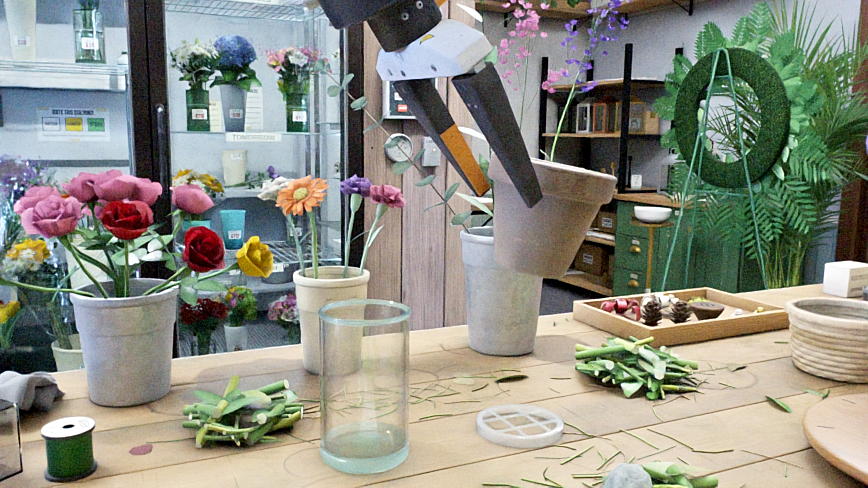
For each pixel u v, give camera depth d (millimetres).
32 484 735
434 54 511
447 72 512
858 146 4003
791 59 2864
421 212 2969
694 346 1251
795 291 1713
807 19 4260
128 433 862
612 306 1359
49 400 918
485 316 1173
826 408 874
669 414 943
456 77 530
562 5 5602
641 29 5529
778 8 4433
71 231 825
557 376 1086
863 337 1047
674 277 4592
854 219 4049
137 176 2438
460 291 3092
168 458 797
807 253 4339
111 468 772
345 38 2688
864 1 3929
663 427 900
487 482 752
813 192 3483
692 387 1046
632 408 962
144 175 2447
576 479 761
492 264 1146
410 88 604
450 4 2886
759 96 2955
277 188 1083
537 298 1187
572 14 5744
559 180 584
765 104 2933
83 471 753
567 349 1224
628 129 5041
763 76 2921
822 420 837
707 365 1148
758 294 1675
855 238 4051
